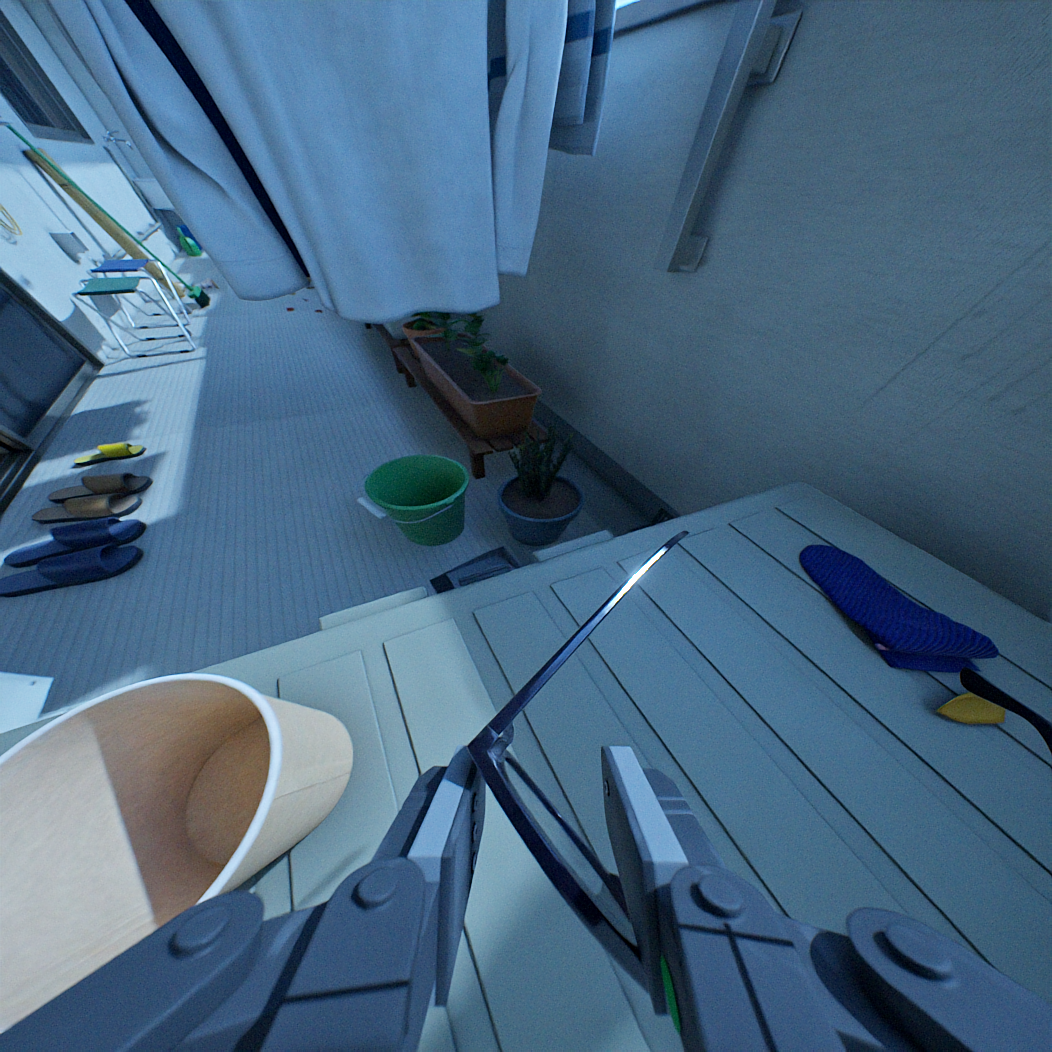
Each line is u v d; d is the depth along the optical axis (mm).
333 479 1230
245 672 286
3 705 562
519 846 216
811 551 393
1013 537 459
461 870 60
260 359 1950
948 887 209
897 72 393
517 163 585
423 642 306
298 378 1795
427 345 1324
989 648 295
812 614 340
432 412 1592
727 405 738
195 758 226
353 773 239
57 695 713
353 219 560
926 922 201
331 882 202
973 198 384
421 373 1456
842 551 395
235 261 547
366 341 2205
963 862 218
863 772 249
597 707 274
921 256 431
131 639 800
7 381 1304
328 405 1605
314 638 309
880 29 392
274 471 1251
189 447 1337
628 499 1193
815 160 478
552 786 239
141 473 1219
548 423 1486
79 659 765
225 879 122
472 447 1080
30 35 2763
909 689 292
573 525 1110
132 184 3425
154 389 1657
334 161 504
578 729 262
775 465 699
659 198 686
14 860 145
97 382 1688
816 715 275
